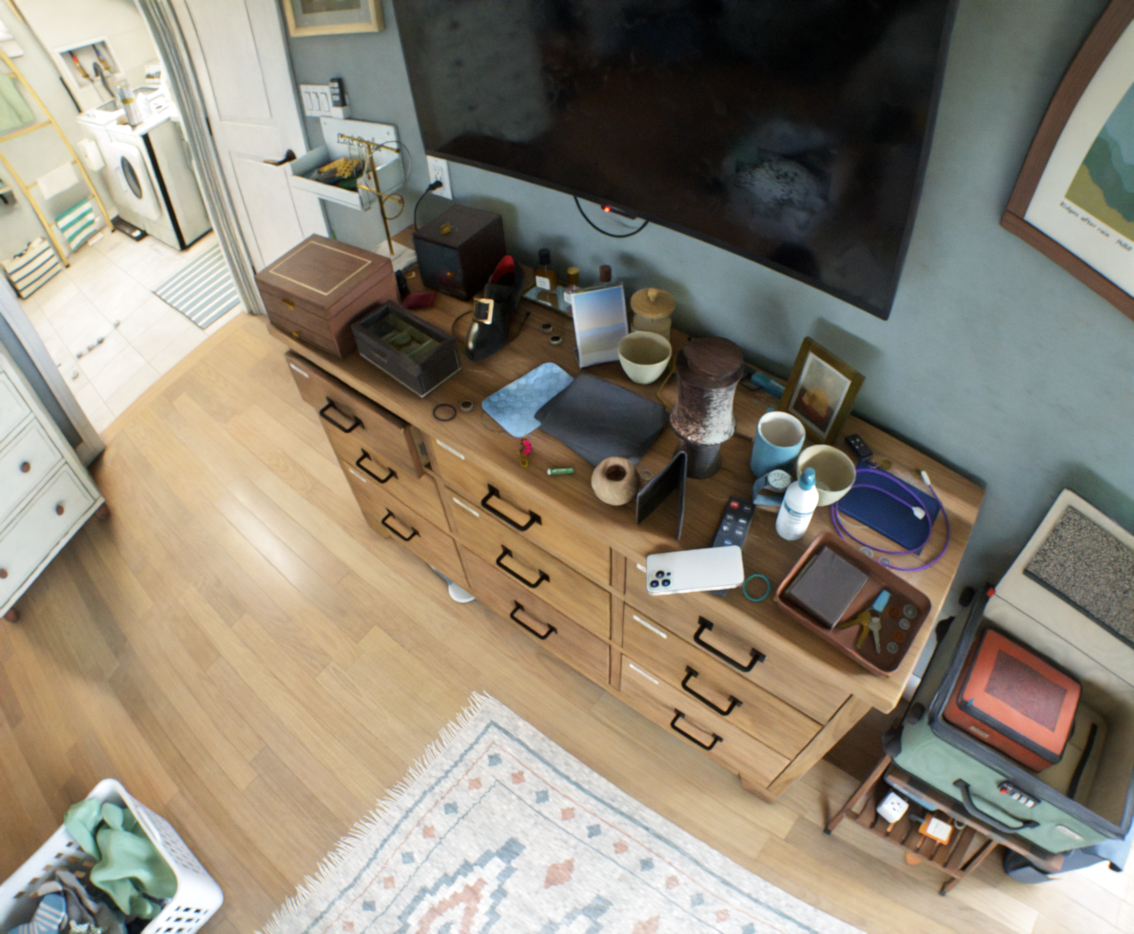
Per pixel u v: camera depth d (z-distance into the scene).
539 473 1.177
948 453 1.173
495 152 1.143
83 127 3.189
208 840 1.542
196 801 1.611
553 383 1.300
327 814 1.621
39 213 3.257
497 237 1.447
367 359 1.363
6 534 1.763
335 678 1.862
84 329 3.055
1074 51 0.562
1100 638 0.986
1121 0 0.495
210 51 1.686
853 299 0.917
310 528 2.175
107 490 2.313
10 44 2.825
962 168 0.785
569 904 1.484
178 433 2.474
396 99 1.414
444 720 1.790
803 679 1.074
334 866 1.534
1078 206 0.671
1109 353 0.791
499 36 0.908
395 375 1.311
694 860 1.541
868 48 0.597
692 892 1.490
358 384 1.338
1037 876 1.272
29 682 1.792
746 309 1.272
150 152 2.787
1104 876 1.340
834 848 1.532
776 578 1.043
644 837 1.584
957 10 0.493
